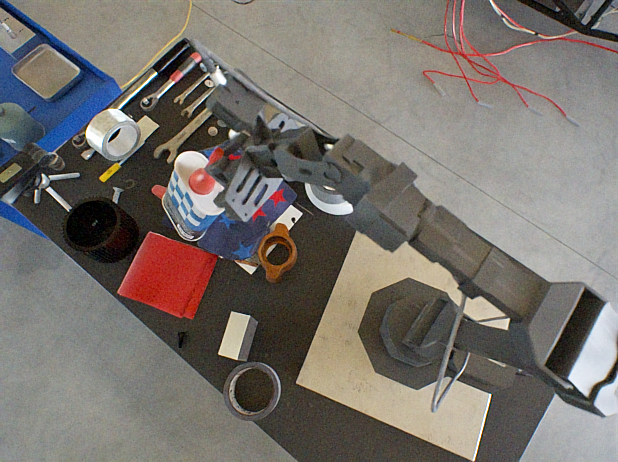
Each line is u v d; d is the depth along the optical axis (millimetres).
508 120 2059
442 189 1929
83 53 2187
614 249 1834
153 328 831
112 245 811
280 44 2214
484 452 759
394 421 762
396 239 381
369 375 789
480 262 399
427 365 787
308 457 755
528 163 1978
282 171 431
